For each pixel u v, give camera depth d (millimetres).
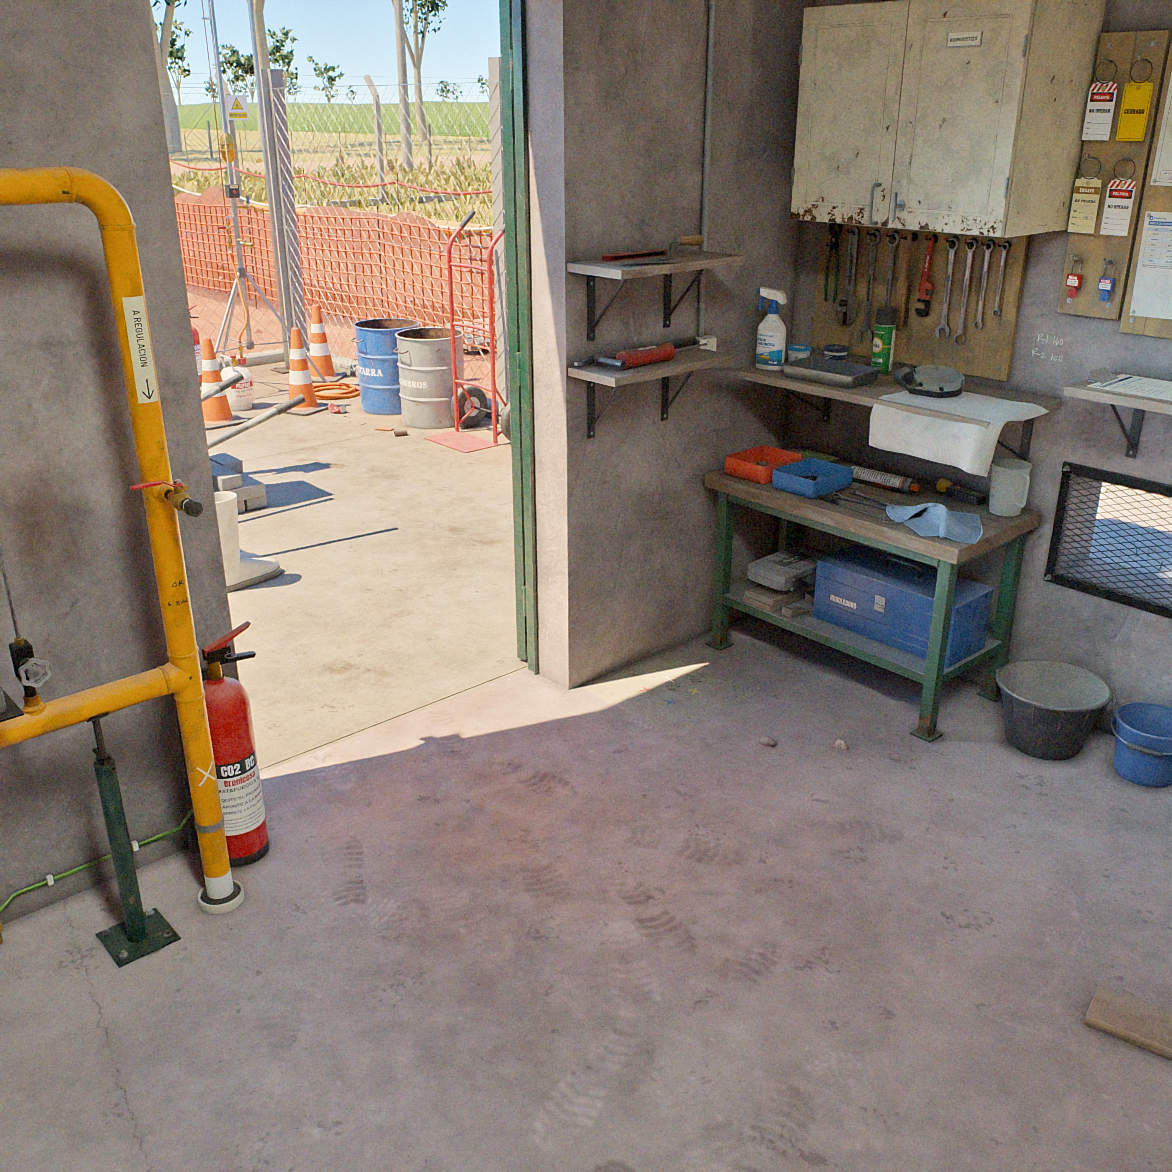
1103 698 3245
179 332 2479
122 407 2444
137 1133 2073
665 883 2743
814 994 2399
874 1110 2120
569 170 3055
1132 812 3016
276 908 2658
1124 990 2408
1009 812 3017
